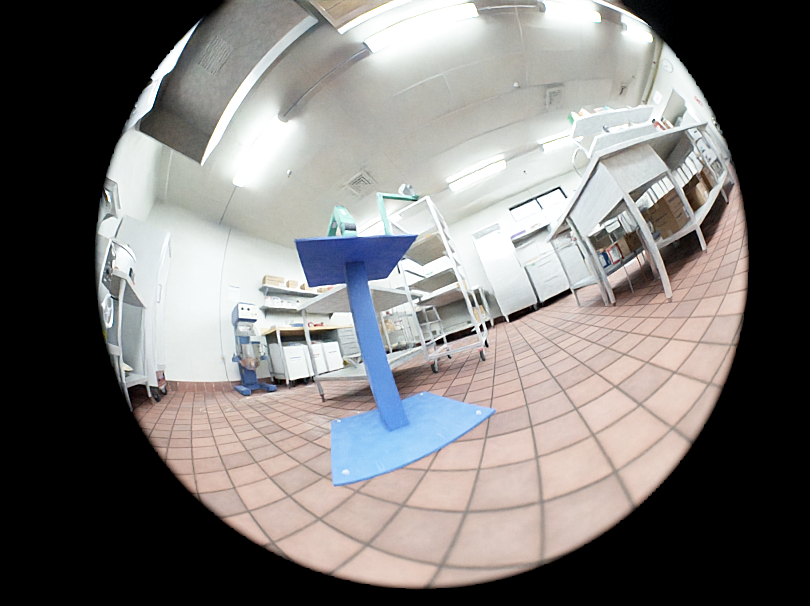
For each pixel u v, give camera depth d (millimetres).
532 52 1023
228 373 1329
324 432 592
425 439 470
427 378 1413
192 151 529
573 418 279
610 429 145
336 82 1192
